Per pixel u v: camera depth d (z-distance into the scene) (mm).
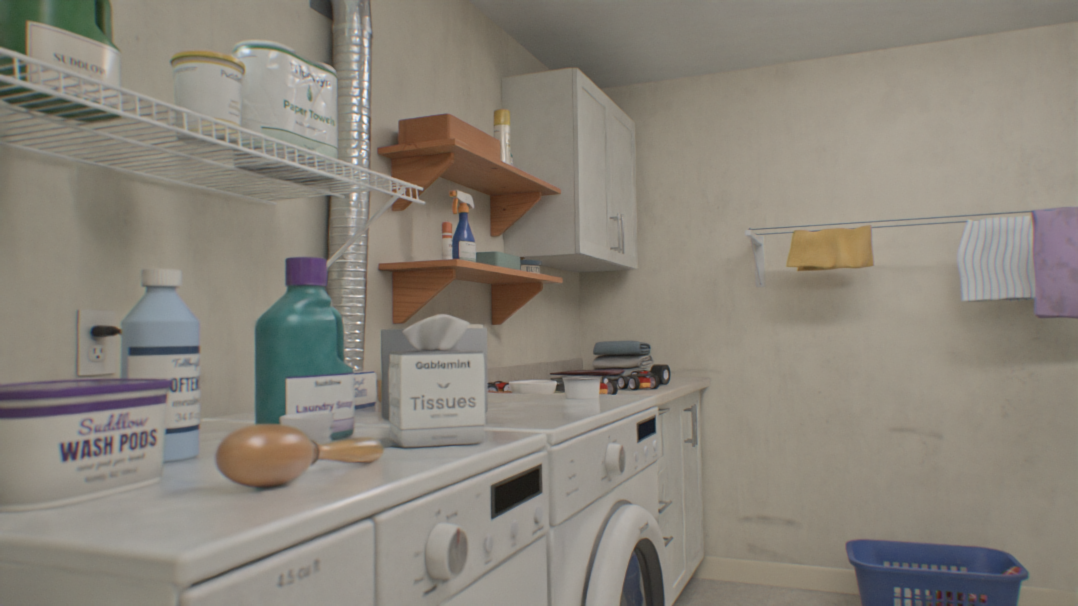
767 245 3512
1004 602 2723
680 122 3677
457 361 1043
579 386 1758
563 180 2925
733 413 3546
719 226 3595
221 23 1685
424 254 2453
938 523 3226
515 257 2595
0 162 1241
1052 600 3068
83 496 717
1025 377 3127
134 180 1469
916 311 3280
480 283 2817
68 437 703
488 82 2931
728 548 3536
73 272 1349
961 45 3249
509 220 2872
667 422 2943
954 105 3251
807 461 3422
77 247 1358
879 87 3360
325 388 1099
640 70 3569
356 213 1949
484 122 2888
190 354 964
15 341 1254
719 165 3603
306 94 1492
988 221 3012
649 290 3708
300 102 1474
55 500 694
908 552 3118
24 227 1273
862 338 3354
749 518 3506
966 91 3236
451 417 1037
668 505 2723
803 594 3332
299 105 1471
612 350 3378
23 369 1265
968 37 3240
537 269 2765
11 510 678
